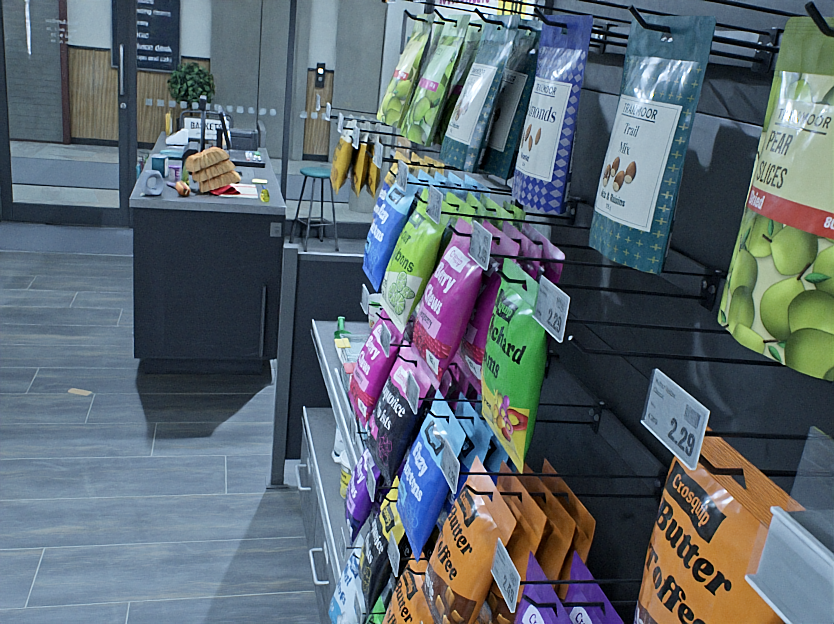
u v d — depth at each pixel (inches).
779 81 21.14
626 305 51.49
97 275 217.77
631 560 50.07
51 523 113.70
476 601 40.16
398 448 55.95
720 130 42.38
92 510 117.60
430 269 52.16
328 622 87.10
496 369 38.56
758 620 20.71
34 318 184.44
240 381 164.20
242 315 161.77
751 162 39.87
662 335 47.30
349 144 96.44
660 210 26.16
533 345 36.00
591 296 56.26
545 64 35.58
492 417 39.71
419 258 51.92
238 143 210.11
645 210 26.45
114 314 191.99
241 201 156.16
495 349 39.02
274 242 158.19
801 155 19.48
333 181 98.98
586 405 51.28
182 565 108.08
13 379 154.48
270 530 117.53
